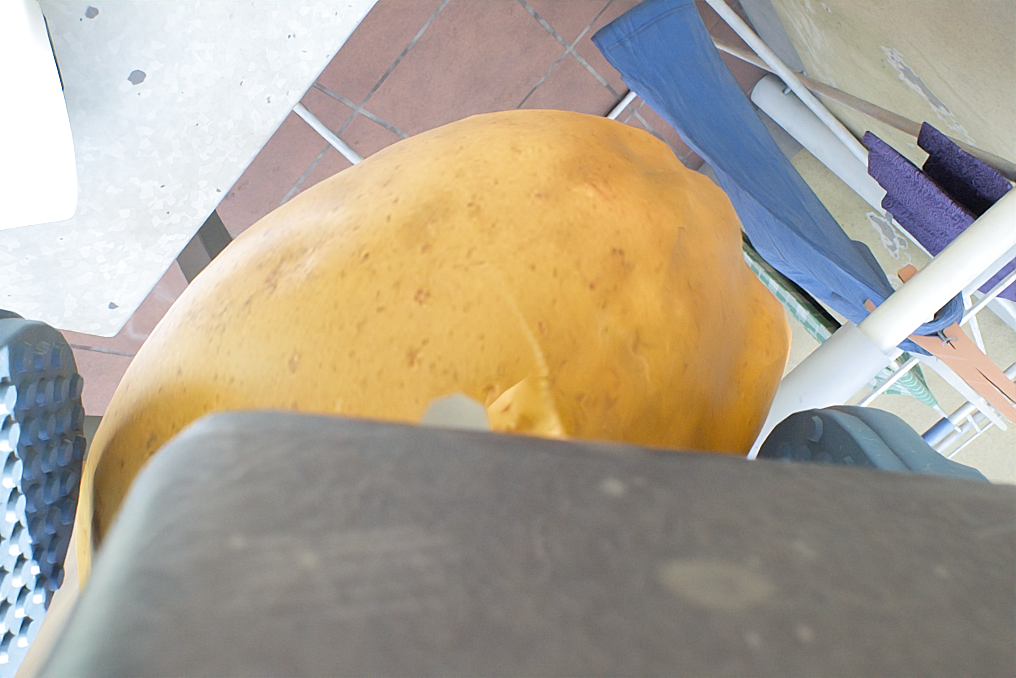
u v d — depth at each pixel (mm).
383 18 1262
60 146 205
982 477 88
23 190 210
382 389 78
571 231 83
